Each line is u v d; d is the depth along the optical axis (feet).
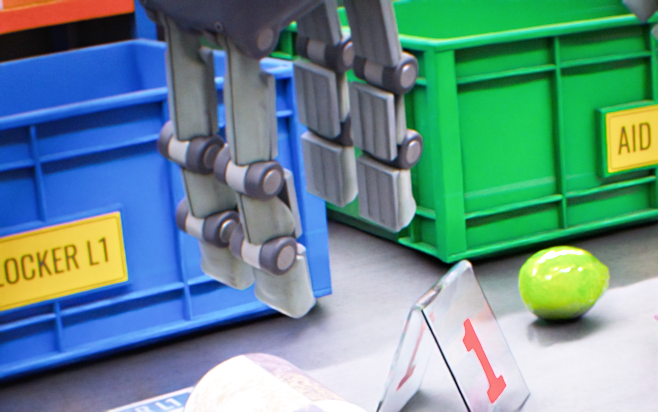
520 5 4.773
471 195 3.796
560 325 3.370
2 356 3.223
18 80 3.981
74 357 3.279
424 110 3.771
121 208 3.254
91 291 3.266
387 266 3.907
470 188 3.789
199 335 3.483
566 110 3.874
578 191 3.940
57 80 4.041
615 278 3.677
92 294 3.301
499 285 3.684
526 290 3.335
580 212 3.981
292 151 3.470
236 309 3.477
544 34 3.738
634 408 2.881
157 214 3.336
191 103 1.735
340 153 1.986
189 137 1.763
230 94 1.672
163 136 1.784
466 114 3.727
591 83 3.891
